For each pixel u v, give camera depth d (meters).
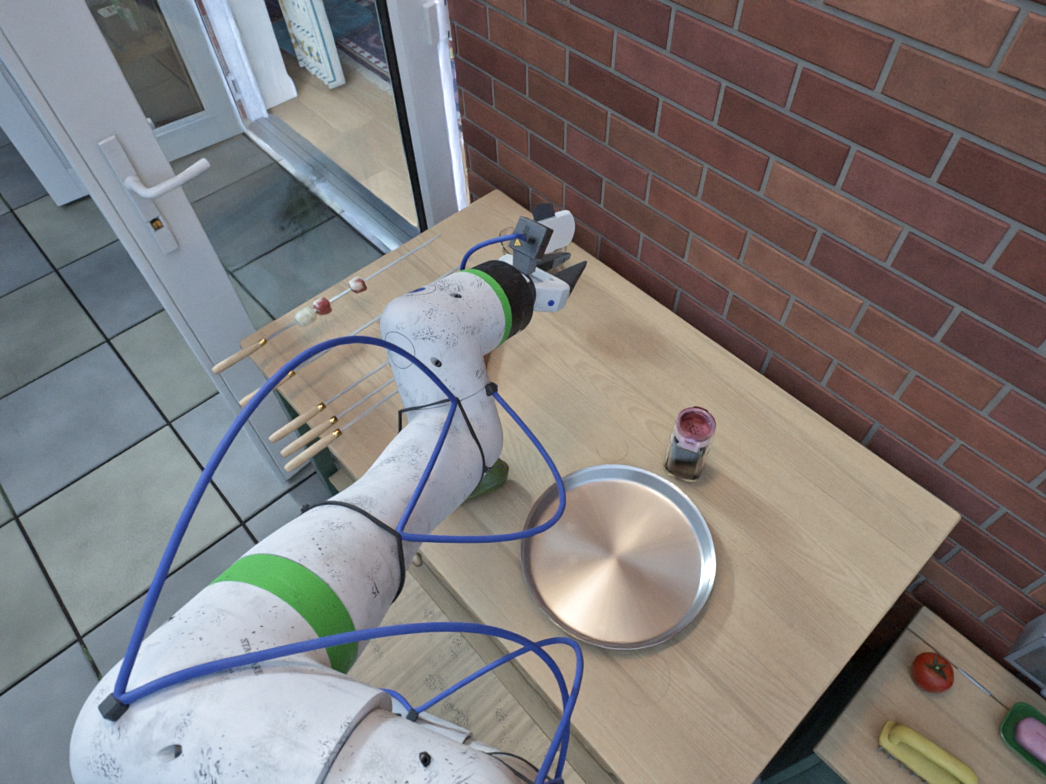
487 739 0.990
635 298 1.431
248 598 0.485
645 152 1.275
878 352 1.139
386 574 0.579
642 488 1.174
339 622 0.515
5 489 2.043
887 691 1.251
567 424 1.254
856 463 1.195
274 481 2.039
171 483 2.042
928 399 1.113
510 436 1.242
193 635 0.451
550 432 1.245
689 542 1.115
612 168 1.369
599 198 1.456
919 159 0.908
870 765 1.183
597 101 1.302
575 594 1.070
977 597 1.287
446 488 0.706
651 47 1.137
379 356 1.355
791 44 0.949
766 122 1.048
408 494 0.658
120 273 2.561
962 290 0.965
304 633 0.486
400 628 0.475
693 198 1.258
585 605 1.060
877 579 1.075
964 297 0.969
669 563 1.096
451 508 0.724
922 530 1.121
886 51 0.863
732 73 1.044
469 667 1.047
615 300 1.429
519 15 1.322
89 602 1.839
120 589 1.858
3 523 1.983
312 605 0.502
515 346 1.363
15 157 2.987
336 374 1.332
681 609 1.053
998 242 0.894
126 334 2.387
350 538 0.566
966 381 1.043
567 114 1.378
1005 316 0.941
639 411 1.267
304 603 0.499
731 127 1.101
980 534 1.193
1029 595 1.197
